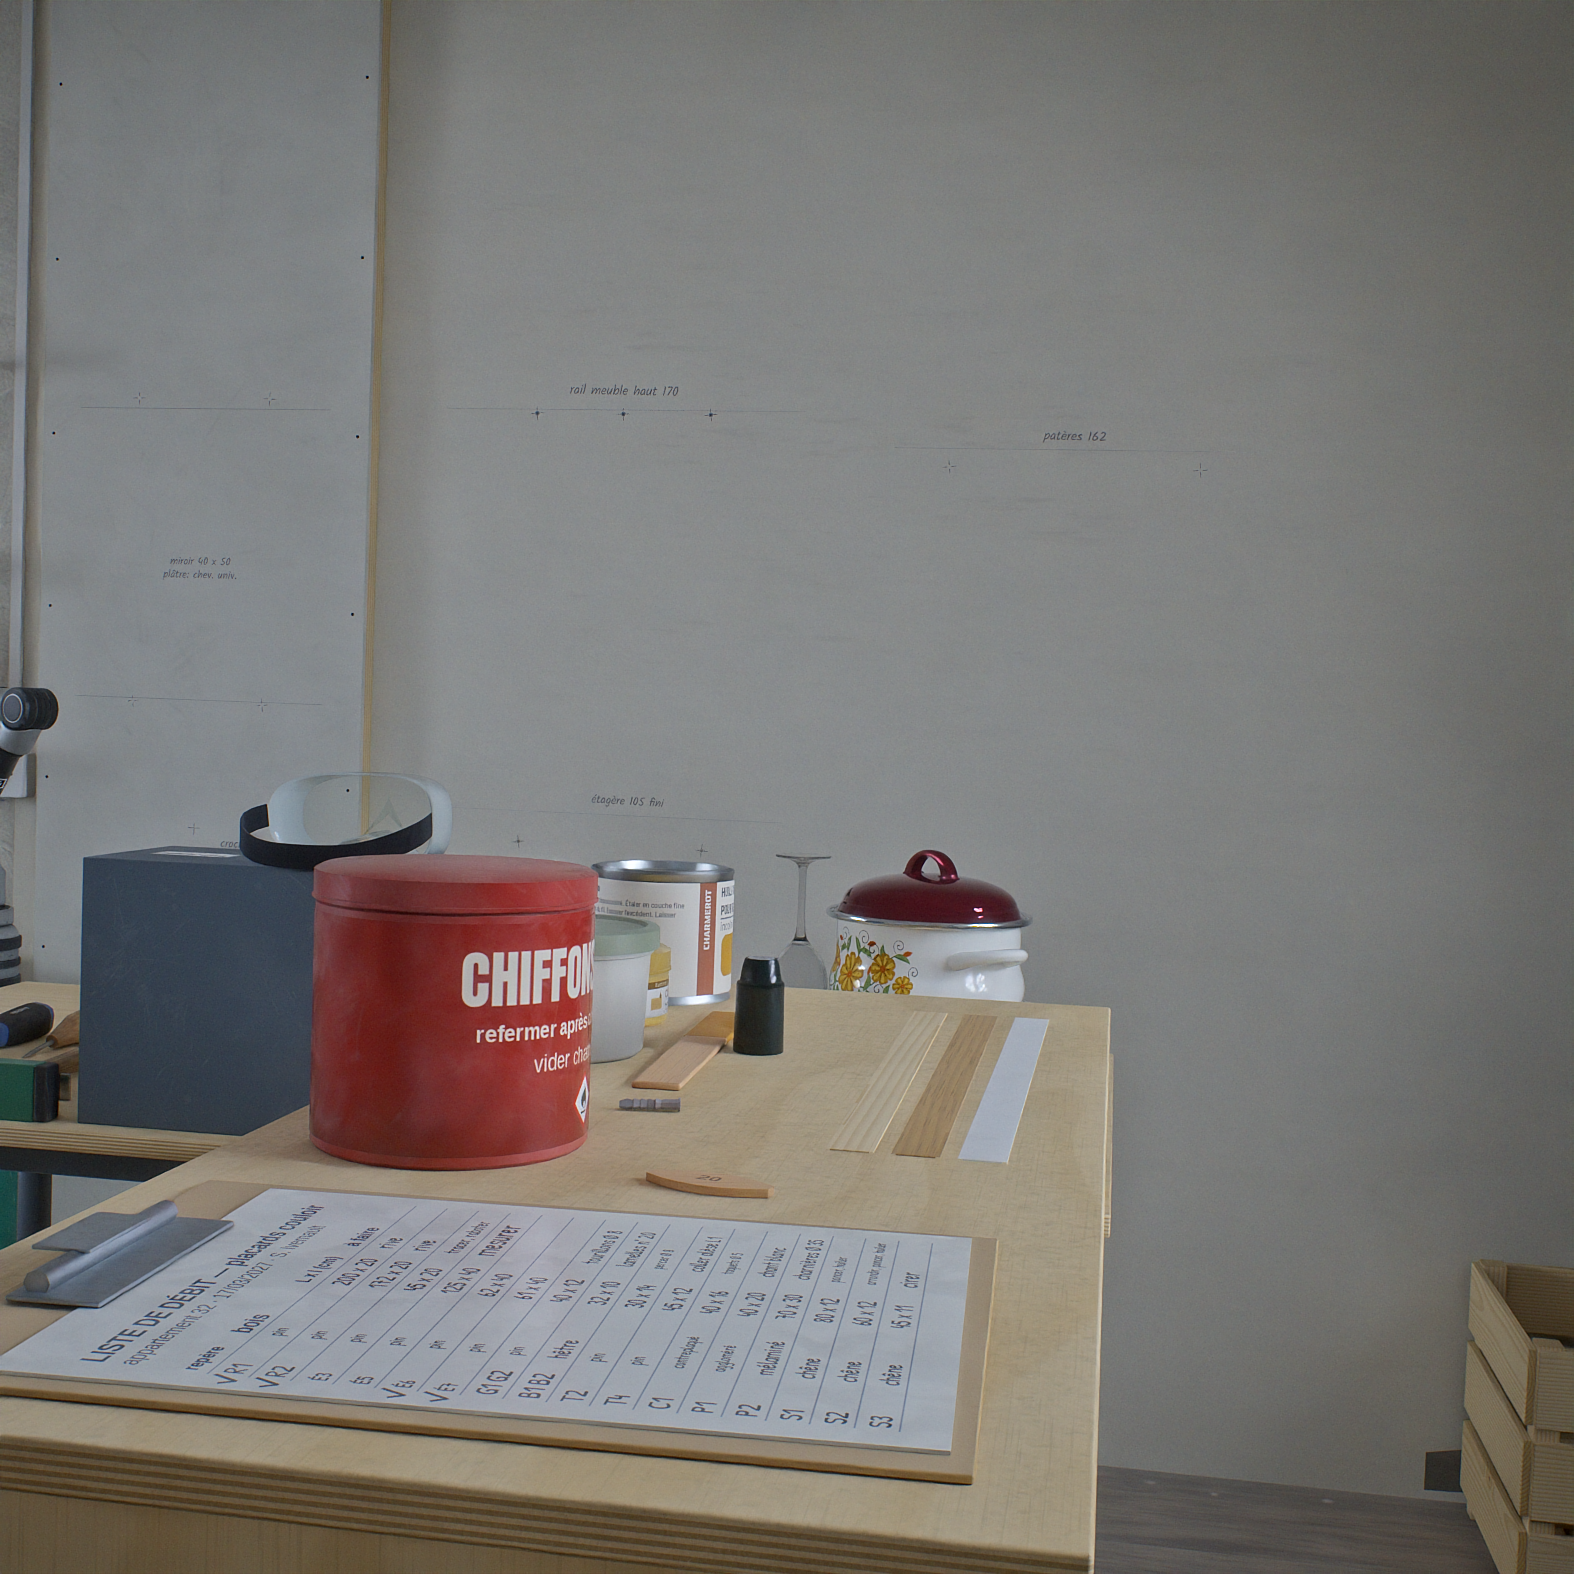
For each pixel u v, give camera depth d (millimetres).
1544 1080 2980
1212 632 3044
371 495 3252
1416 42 2958
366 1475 490
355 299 3224
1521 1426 2621
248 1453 500
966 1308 635
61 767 3349
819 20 3118
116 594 3319
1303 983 3038
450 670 3268
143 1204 737
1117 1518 2917
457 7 3224
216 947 1560
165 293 3283
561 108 3199
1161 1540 2844
